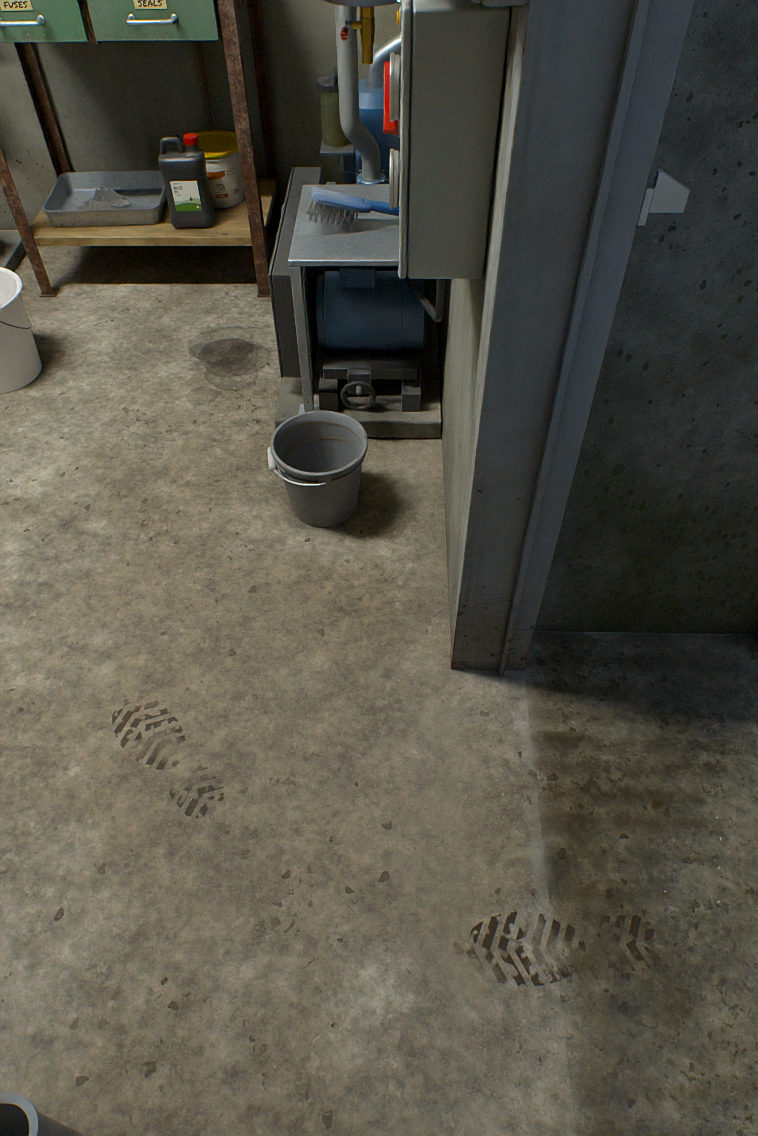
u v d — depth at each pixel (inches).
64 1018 47.76
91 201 99.51
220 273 104.40
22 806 56.59
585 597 61.88
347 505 72.52
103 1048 46.69
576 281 36.79
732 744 58.76
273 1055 46.31
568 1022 47.14
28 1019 47.76
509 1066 45.74
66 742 59.85
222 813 55.98
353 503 73.43
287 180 106.60
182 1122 44.28
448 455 70.70
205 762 58.57
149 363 91.50
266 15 91.87
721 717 60.24
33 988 48.86
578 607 62.93
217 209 99.43
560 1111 44.30
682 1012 47.37
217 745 59.46
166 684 63.05
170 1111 44.62
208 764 58.46
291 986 48.67
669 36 29.06
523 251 35.73
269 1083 45.41
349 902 51.87
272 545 72.61
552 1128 43.80
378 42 93.64
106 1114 44.58
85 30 78.45
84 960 49.85
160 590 69.37
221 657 64.65
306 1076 45.60
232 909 51.71
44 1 76.59
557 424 42.78
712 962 49.13
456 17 33.42
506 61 34.74
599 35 29.11
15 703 62.16
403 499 76.21
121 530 74.19
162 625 66.88
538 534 50.55
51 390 88.48
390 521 74.32
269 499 76.54
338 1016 47.56
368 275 75.08
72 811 56.28
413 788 56.95
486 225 40.43
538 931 50.49
